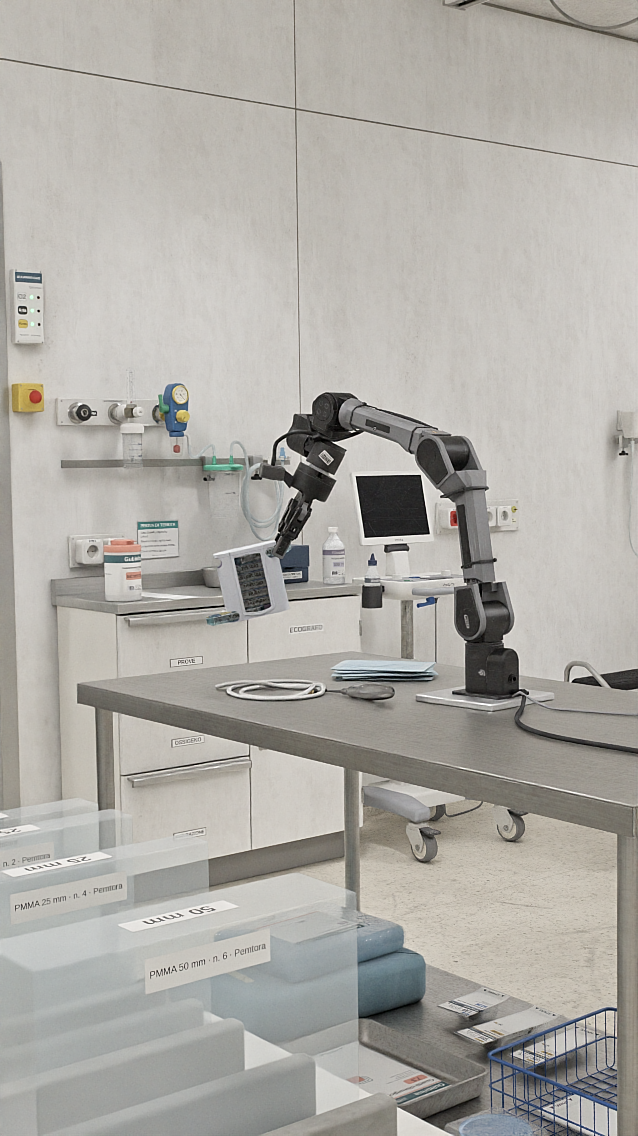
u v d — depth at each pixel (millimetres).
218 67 4845
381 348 5329
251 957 709
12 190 4418
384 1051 2510
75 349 4572
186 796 4424
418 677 2702
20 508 4483
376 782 5151
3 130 4391
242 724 2304
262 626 4567
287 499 5102
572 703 2408
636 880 1736
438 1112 2274
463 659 5654
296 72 5039
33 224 4465
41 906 789
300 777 4686
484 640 2410
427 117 5411
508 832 5036
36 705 4548
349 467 5264
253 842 4585
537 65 5746
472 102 5545
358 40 5197
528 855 4874
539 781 1829
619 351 6118
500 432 5718
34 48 4440
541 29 5750
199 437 4868
